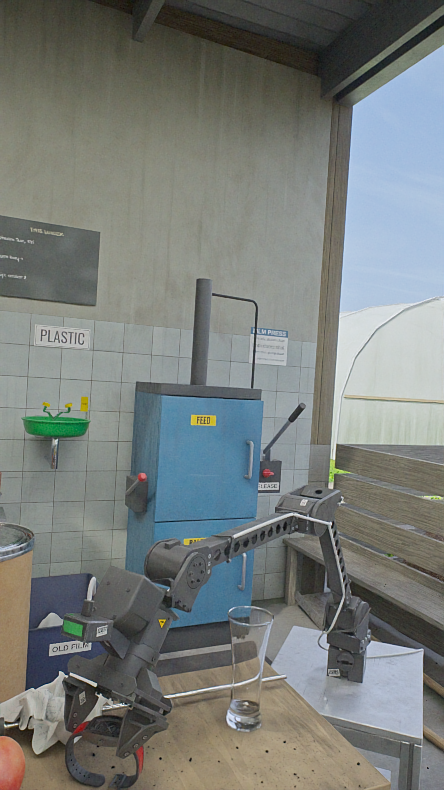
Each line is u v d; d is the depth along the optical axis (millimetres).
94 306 2843
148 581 710
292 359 3325
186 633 2625
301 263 3321
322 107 3332
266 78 3176
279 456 3318
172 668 2445
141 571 2654
